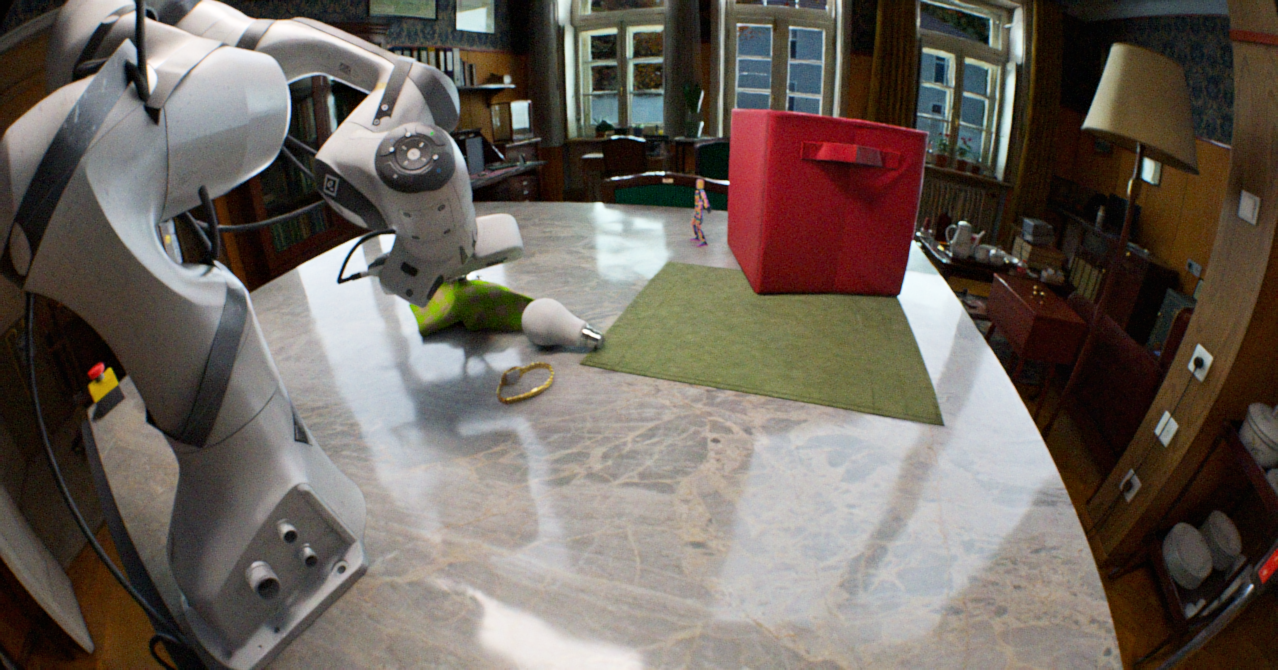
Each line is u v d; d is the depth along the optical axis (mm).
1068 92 2773
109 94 67
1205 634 140
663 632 249
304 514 236
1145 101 558
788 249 653
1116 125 666
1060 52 2486
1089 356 1339
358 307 676
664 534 320
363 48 329
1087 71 2530
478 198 3090
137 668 399
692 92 3686
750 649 236
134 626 522
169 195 137
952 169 3750
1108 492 1000
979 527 298
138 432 335
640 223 1066
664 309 648
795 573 285
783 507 340
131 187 102
